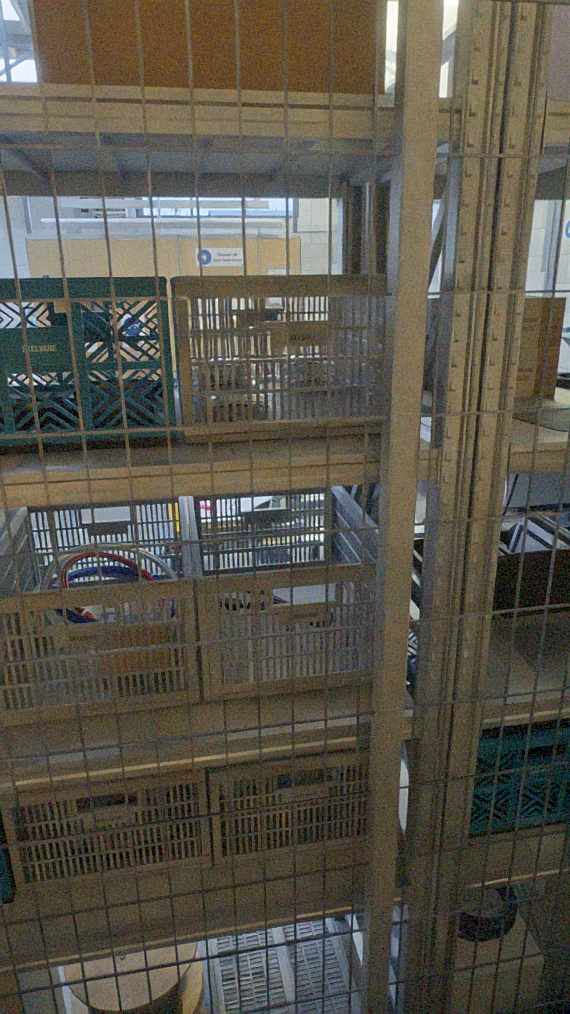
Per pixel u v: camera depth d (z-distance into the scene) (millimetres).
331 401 1181
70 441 909
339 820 1227
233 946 1696
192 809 1171
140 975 1470
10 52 6309
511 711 1090
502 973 1351
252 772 1151
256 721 1045
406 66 680
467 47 750
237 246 5663
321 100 738
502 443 863
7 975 1078
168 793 1377
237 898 1159
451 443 904
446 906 1210
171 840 1186
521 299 854
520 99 774
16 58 6471
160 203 5957
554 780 1261
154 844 1180
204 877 1201
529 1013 1413
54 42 738
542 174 1312
